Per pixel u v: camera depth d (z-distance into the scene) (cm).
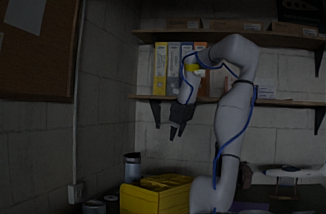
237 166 71.4
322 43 153.9
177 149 196.6
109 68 156.4
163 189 118.5
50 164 104.3
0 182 74.2
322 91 173.6
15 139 83.6
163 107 199.0
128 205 118.8
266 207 130.6
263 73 183.8
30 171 91.3
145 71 202.2
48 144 103.2
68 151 117.9
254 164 184.5
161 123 199.3
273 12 181.7
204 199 67.9
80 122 127.8
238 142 71.9
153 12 201.4
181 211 121.9
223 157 71.0
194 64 110.4
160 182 125.6
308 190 157.8
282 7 179.9
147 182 128.2
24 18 81.2
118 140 173.7
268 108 182.9
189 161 194.6
